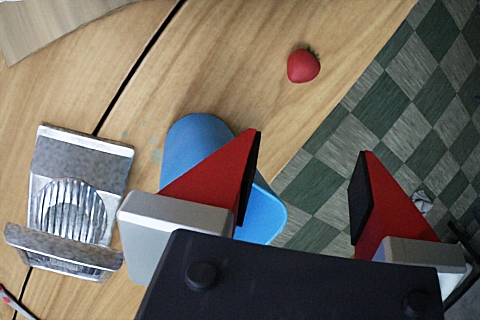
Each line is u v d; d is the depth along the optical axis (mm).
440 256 81
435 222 1895
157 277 64
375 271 68
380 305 60
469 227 2081
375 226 100
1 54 203
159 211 89
